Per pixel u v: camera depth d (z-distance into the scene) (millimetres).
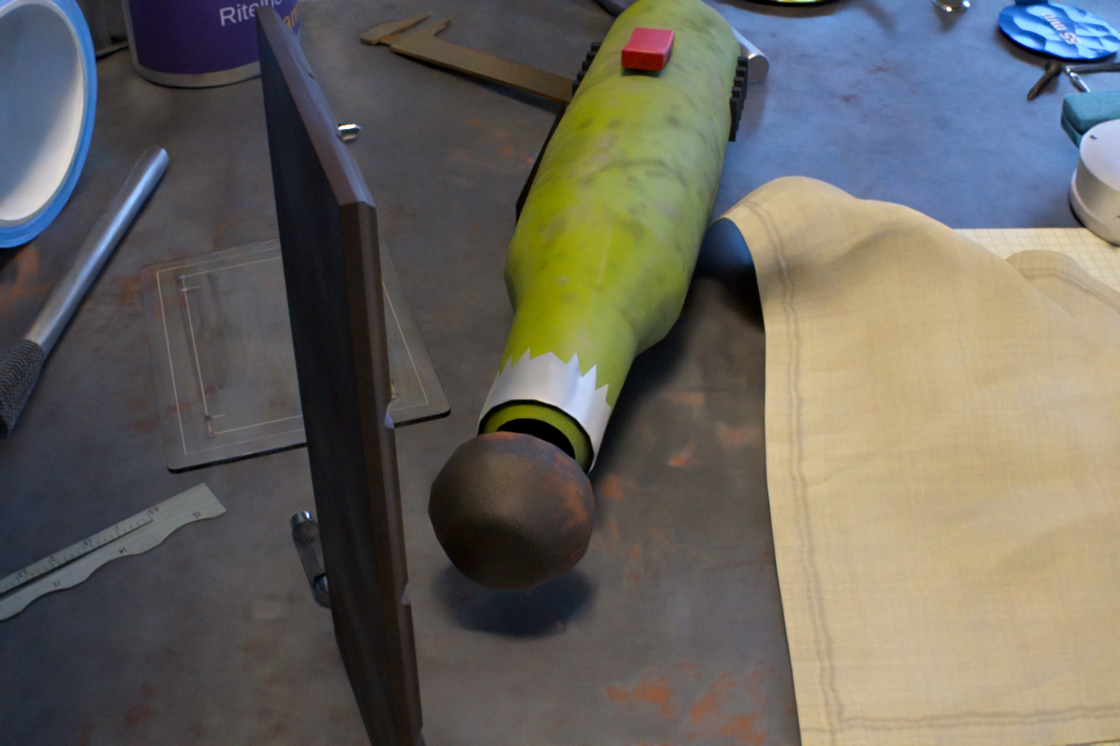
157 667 356
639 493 404
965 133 559
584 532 348
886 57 609
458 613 371
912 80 593
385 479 239
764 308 456
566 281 400
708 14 521
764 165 539
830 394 431
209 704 347
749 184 528
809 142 552
